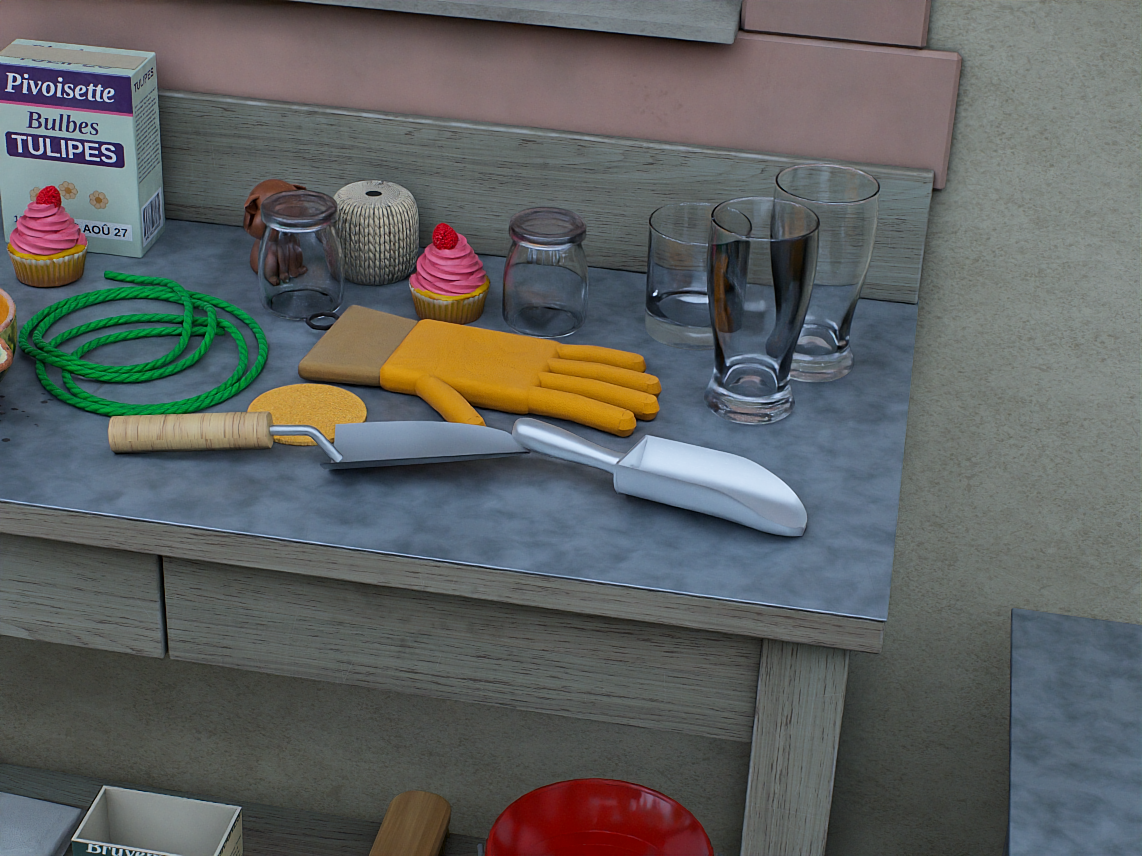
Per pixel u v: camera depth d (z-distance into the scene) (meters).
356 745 2.184
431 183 1.839
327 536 1.461
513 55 1.780
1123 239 1.773
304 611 1.523
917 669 2.015
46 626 1.569
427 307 1.736
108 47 1.844
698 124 1.780
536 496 1.518
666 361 1.705
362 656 1.533
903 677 2.022
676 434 1.603
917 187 1.761
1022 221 1.782
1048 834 1.574
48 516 1.486
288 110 1.831
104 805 1.822
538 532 1.476
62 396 1.602
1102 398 1.846
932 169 1.762
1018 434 1.877
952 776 2.067
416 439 1.558
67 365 1.630
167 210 1.899
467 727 2.146
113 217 1.817
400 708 2.150
